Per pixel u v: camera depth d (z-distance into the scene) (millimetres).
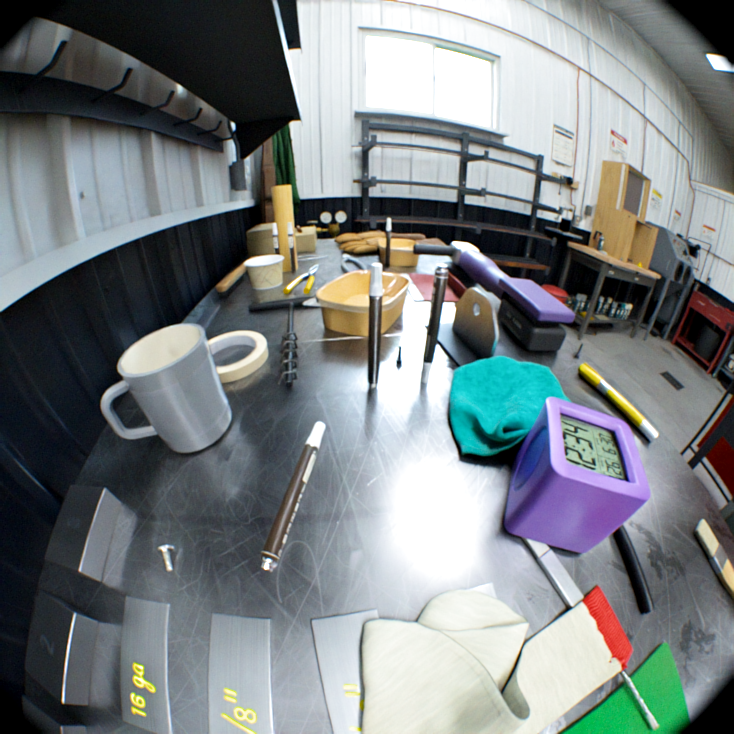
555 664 75
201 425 210
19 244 115
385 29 961
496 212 1978
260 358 327
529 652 87
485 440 228
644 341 2330
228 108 509
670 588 78
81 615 72
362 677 86
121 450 213
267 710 68
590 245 2139
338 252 856
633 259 1946
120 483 183
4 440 104
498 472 205
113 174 238
